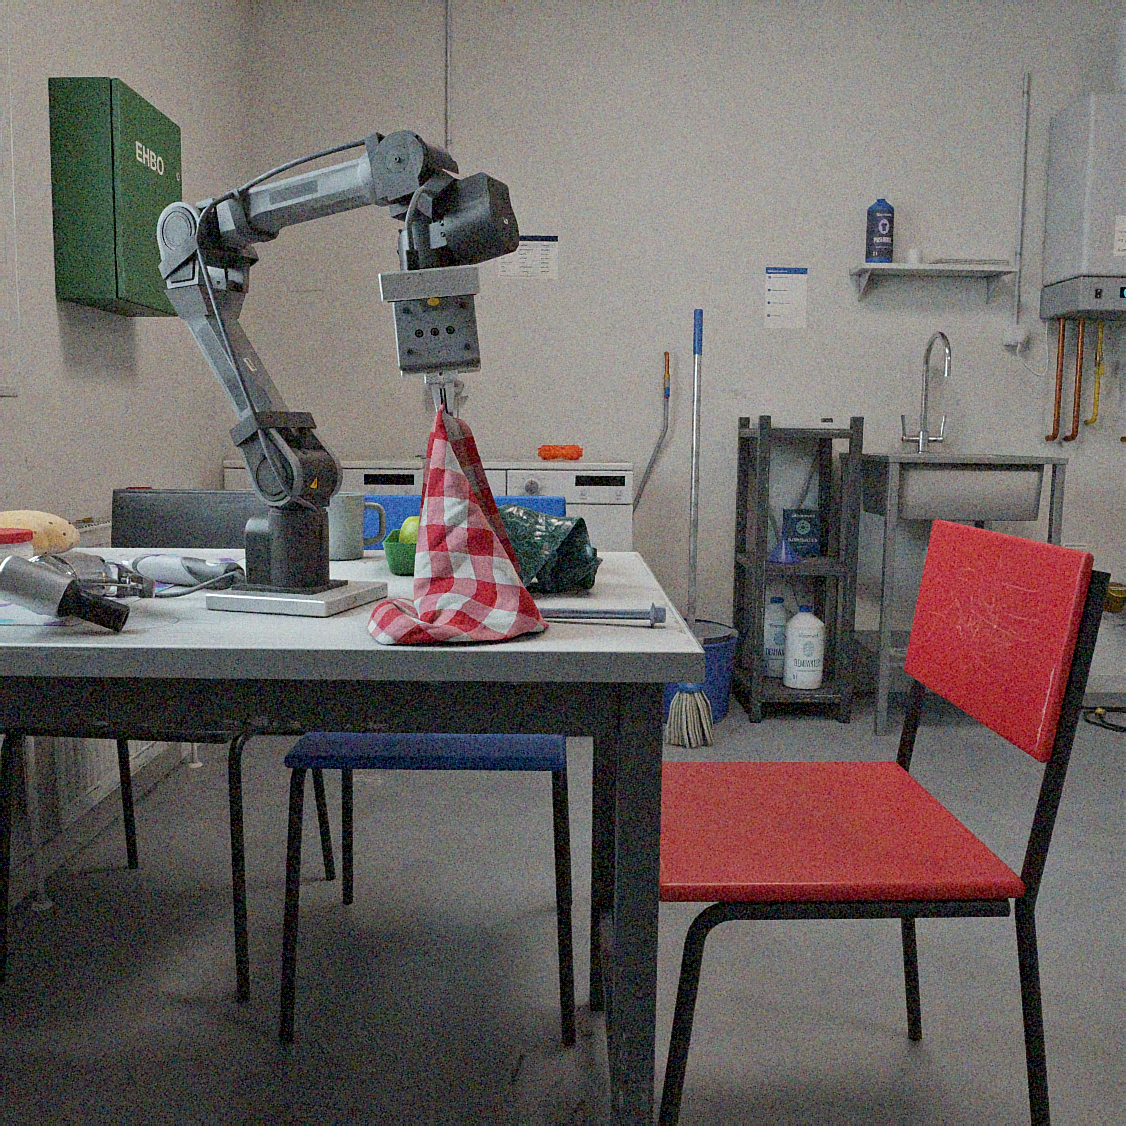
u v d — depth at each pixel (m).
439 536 0.957
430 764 1.491
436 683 0.921
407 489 3.004
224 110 3.199
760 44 3.433
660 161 3.482
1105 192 3.210
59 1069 1.459
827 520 3.587
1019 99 3.459
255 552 1.088
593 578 1.207
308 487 1.063
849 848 1.171
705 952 1.830
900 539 3.652
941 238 3.518
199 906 1.985
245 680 0.920
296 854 1.535
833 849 1.168
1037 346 3.566
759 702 3.294
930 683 1.371
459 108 3.457
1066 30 3.429
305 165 3.478
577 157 3.479
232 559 1.465
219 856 2.223
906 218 3.509
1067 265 3.341
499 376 3.573
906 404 3.591
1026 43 3.435
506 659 0.878
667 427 3.543
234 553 1.549
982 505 3.122
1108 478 3.627
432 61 3.436
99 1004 1.632
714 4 3.416
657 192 3.495
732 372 3.574
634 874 0.937
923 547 3.491
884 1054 1.522
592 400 3.585
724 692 3.300
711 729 3.116
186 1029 1.569
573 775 2.784
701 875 1.098
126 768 2.086
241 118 3.371
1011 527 3.648
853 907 1.081
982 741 3.114
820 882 1.083
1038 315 3.553
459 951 1.827
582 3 3.414
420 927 1.915
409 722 0.926
